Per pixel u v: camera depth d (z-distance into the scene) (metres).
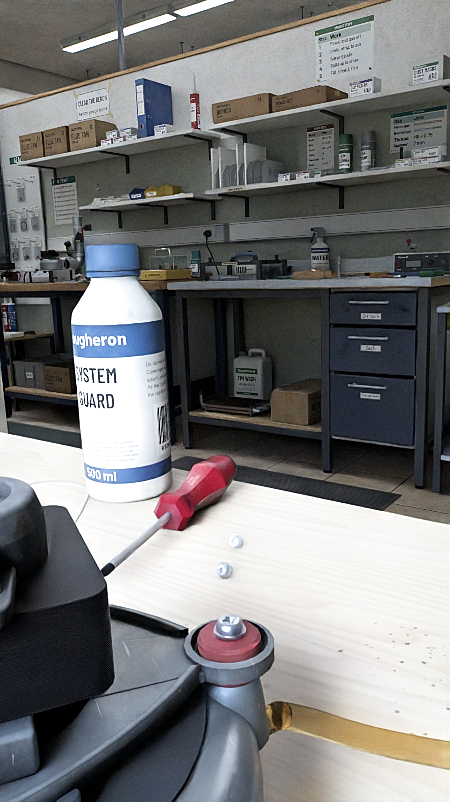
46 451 0.634
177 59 3.572
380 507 2.442
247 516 0.451
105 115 3.954
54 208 4.370
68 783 0.133
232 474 0.489
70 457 0.610
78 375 0.478
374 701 0.257
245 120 3.137
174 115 3.662
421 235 2.989
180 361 3.244
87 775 0.136
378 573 0.362
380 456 3.086
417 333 2.514
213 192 3.270
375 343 2.618
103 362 0.461
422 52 2.836
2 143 4.558
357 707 0.254
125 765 0.149
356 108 2.938
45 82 6.310
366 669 0.278
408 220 2.971
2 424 2.246
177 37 5.522
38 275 4.190
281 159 3.328
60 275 4.198
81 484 0.529
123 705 0.156
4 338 4.313
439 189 2.904
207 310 3.627
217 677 0.167
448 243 2.926
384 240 3.095
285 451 3.227
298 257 3.378
